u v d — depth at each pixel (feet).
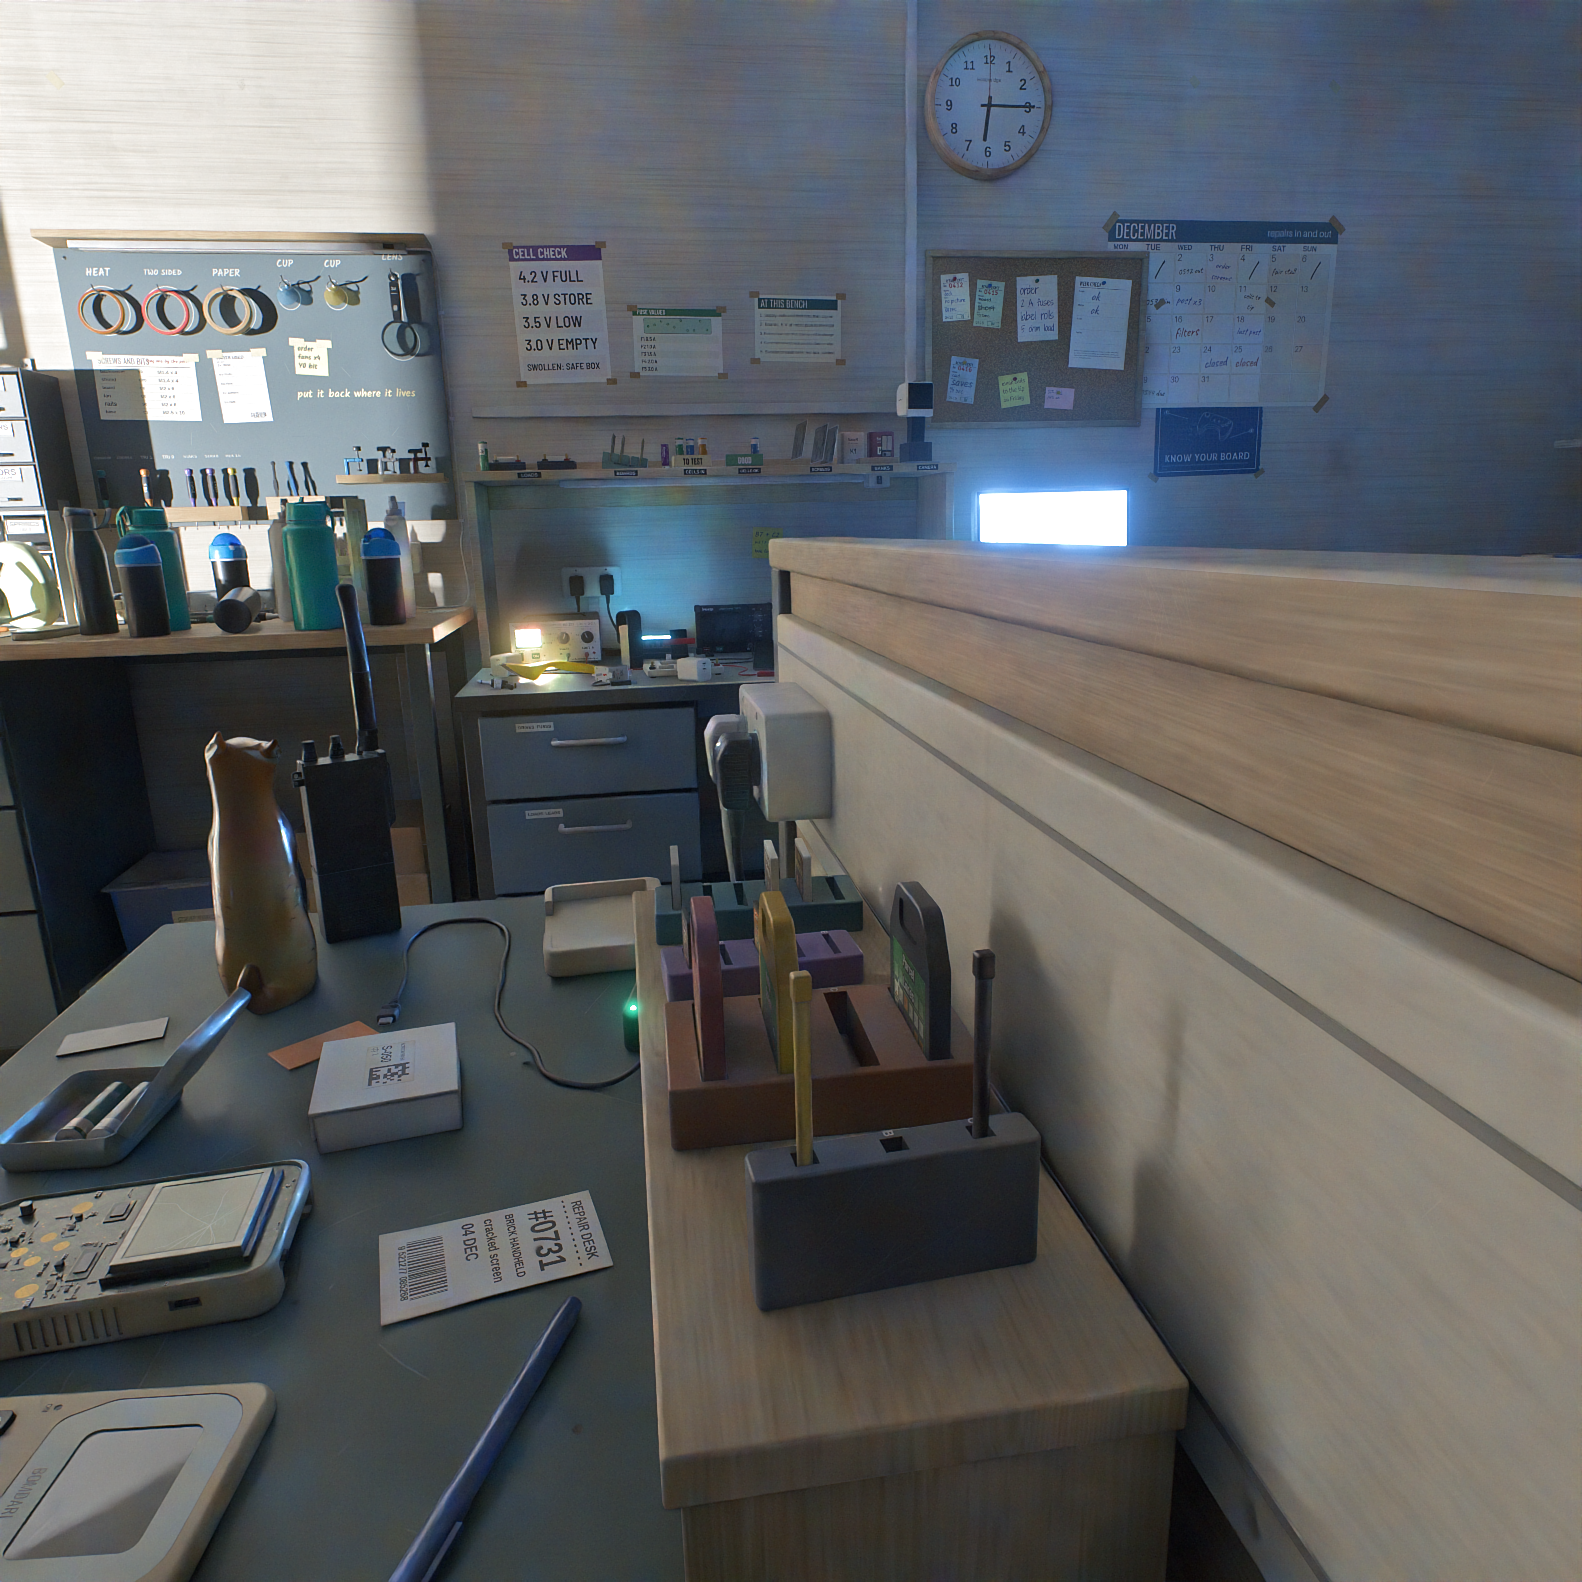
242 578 7.637
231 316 7.762
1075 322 8.719
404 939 2.774
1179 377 8.983
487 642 7.764
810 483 8.601
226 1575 1.081
